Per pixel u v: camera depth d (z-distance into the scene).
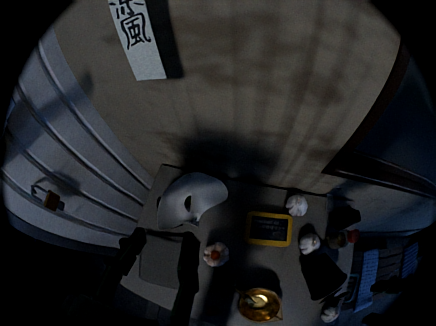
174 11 0.123
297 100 0.199
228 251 0.325
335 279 0.223
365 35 0.080
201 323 0.792
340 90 0.159
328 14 0.085
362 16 0.061
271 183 0.441
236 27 0.134
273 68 0.169
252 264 0.340
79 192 0.322
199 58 0.180
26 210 0.136
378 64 0.099
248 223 0.364
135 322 0.053
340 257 0.315
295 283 0.302
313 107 0.199
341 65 0.130
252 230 0.356
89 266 0.975
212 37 0.151
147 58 0.128
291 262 0.332
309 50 0.133
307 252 0.312
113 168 0.441
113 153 0.436
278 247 0.355
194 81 0.216
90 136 0.330
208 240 0.377
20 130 0.114
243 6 0.109
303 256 0.335
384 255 0.550
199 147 0.372
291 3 0.091
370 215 0.485
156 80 0.225
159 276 0.319
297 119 0.228
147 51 0.120
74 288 0.802
